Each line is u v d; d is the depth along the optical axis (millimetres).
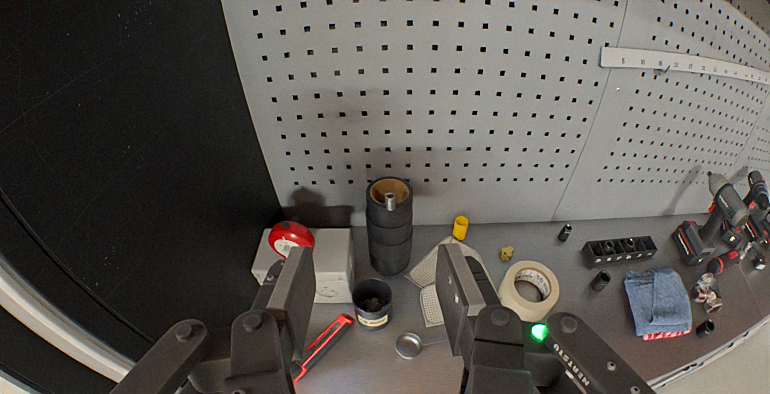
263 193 574
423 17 391
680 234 573
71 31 138
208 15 339
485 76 451
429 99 486
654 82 408
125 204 228
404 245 556
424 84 468
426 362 481
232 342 66
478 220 690
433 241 669
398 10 385
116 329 202
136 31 215
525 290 564
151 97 256
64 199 157
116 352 198
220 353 67
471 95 476
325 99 490
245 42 415
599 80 429
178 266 308
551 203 646
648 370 392
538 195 629
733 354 921
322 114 542
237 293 450
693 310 449
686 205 634
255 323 70
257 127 528
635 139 504
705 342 386
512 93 468
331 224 711
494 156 562
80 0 136
